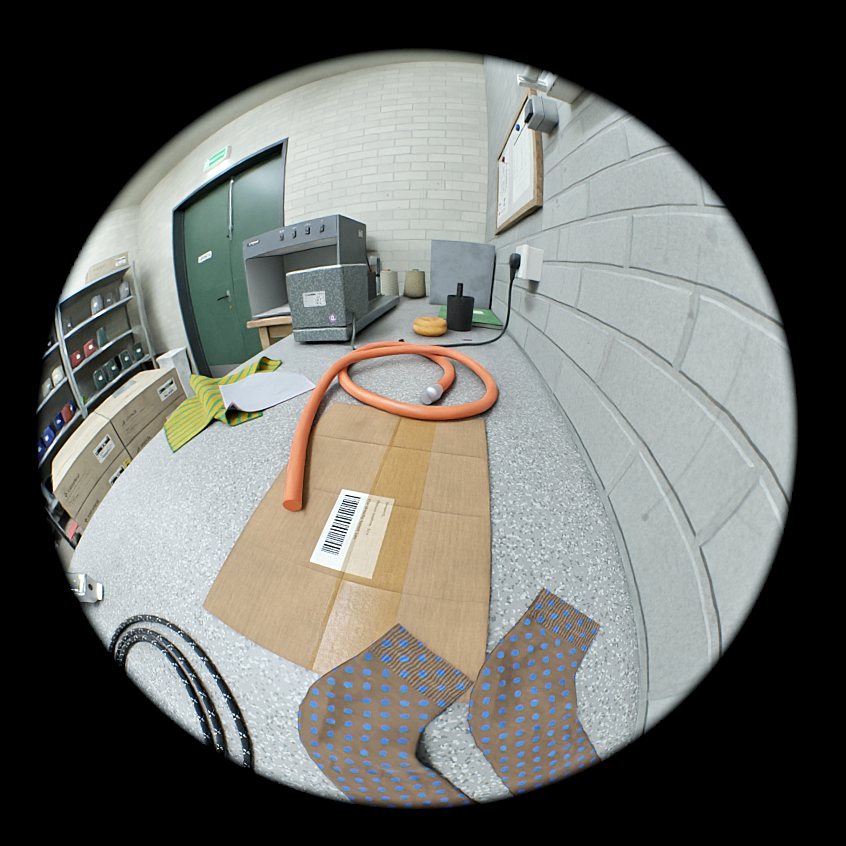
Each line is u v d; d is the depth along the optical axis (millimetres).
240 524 176
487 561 163
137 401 759
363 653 106
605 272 196
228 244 1375
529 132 226
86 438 415
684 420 108
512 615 130
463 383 399
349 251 1056
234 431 284
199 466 226
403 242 1293
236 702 53
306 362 471
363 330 662
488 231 1068
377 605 135
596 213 173
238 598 120
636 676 57
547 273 377
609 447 213
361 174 982
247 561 146
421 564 162
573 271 276
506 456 262
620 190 109
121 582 76
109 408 650
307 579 145
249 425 295
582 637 103
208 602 108
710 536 63
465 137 735
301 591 137
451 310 639
